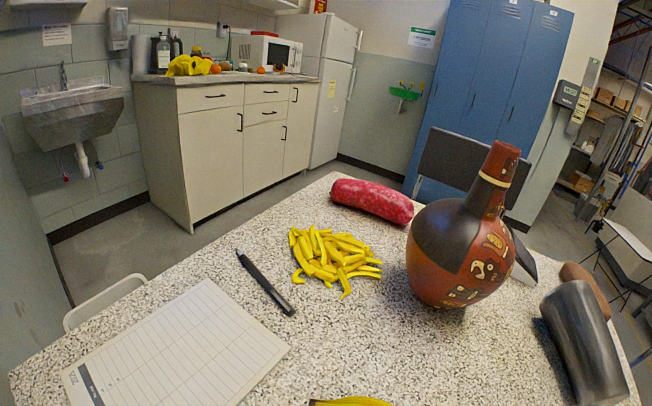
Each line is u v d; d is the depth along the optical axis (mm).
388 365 227
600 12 1002
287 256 353
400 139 2380
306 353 231
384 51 2104
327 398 193
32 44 644
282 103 1654
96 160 1183
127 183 1424
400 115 2284
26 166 824
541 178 1777
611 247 1694
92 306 504
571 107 1374
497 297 323
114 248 1178
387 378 214
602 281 1463
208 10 1390
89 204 1222
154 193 1532
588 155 3138
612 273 1575
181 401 163
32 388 119
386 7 1909
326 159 2602
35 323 289
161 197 1480
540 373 211
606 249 1765
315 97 1971
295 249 350
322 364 222
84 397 134
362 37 2147
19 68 638
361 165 2717
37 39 654
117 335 195
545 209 2671
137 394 155
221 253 336
